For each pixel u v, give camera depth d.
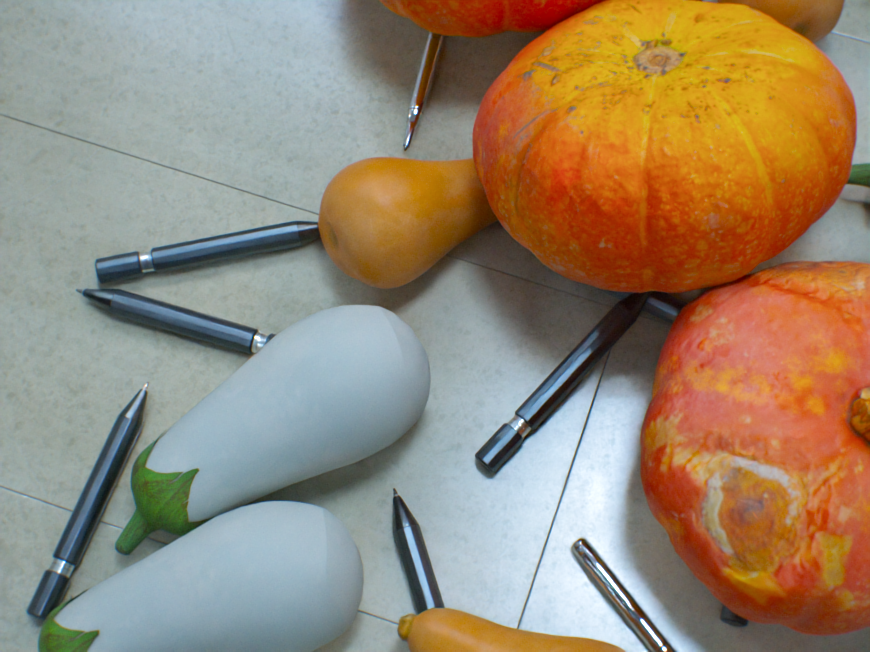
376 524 0.826
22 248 0.880
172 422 0.846
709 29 0.791
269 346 0.796
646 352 0.851
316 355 0.776
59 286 0.872
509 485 0.831
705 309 0.755
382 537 0.824
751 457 0.716
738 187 0.726
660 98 0.749
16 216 0.886
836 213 0.873
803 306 0.740
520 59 0.810
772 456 0.714
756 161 0.731
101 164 0.894
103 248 0.878
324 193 0.835
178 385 0.853
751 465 0.715
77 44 0.918
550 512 0.826
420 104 0.890
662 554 0.817
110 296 0.856
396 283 0.831
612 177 0.733
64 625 0.767
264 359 0.789
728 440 0.720
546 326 0.857
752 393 0.724
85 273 0.874
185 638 0.752
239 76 0.909
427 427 0.842
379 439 0.790
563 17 0.830
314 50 0.913
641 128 0.738
